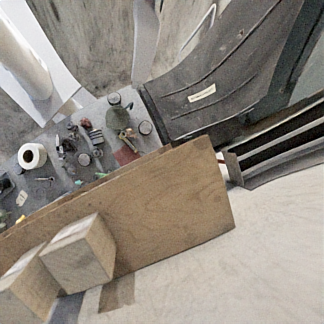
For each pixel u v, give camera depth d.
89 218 0.310
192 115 0.907
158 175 0.307
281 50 0.841
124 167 0.593
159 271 0.342
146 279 0.339
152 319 0.246
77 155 0.992
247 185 0.465
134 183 0.312
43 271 0.296
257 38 0.822
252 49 0.828
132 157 0.993
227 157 0.494
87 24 1.476
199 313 0.216
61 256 0.238
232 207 0.420
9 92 0.848
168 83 0.846
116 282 0.374
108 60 1.519
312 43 0.855
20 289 0.225
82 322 0.299
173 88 0.855
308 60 0.861
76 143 0.969
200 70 0.828
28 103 0.858
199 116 0.907
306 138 0.510
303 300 0.191
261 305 0.190
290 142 0.511
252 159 0.525
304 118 0.494
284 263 0.222
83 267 0.244
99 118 0.924
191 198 0.321
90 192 0.317
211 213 0.331
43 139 0.956
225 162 0.528
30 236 0.349
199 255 0.329
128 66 1.532
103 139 0.963
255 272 0.224
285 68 0.908
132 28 1.473
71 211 0.330
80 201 0.323
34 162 0.899
